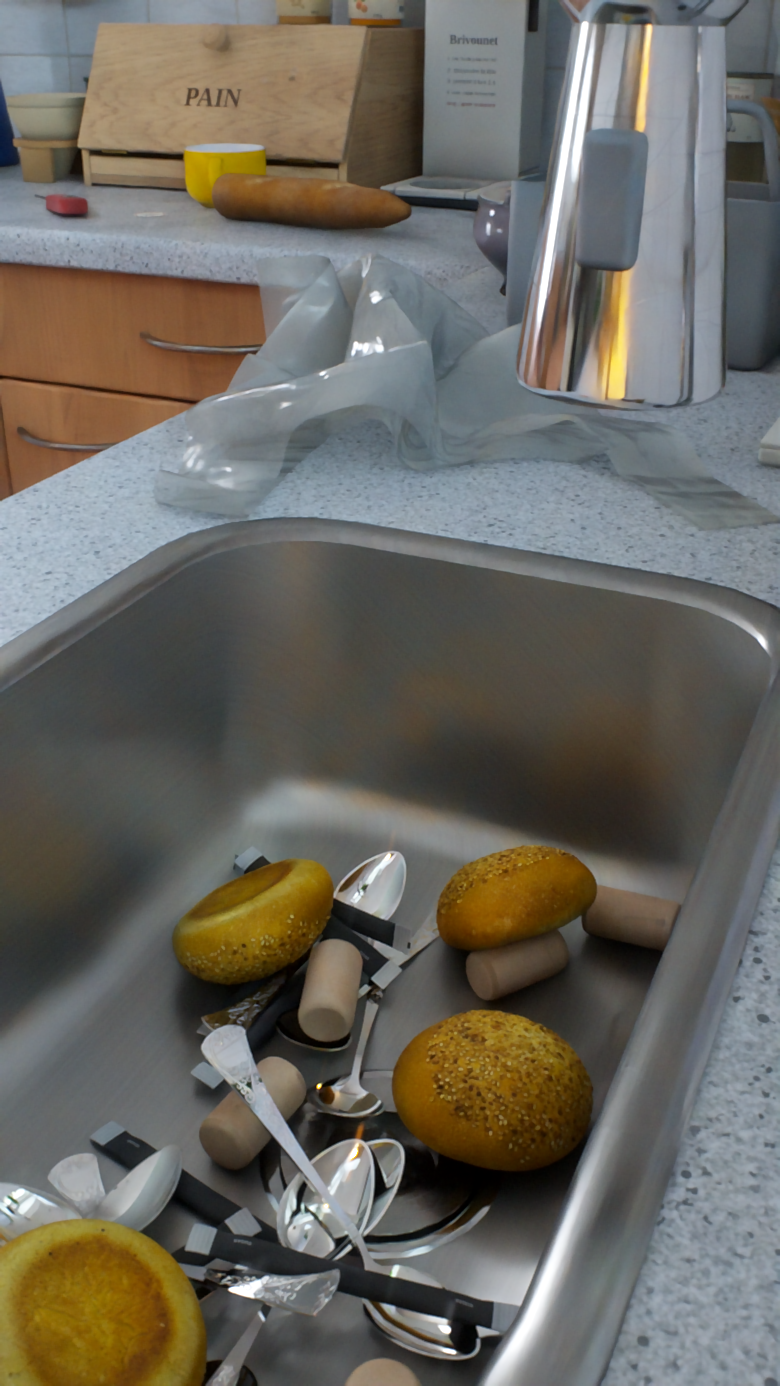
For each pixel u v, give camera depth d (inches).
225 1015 21.18
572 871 22.03
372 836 26.31
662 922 22.69
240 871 25.27
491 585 23.82
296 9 67.94
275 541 24.77
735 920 14.48
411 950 23.27
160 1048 21.13
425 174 68.21
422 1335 16.57
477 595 24.01
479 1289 17.23
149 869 23.94
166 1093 20.29
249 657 25.53
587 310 11.83
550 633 23.71
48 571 23.21
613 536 24.96
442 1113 18.50
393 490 27.12
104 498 26.56
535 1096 18.54
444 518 25.71
